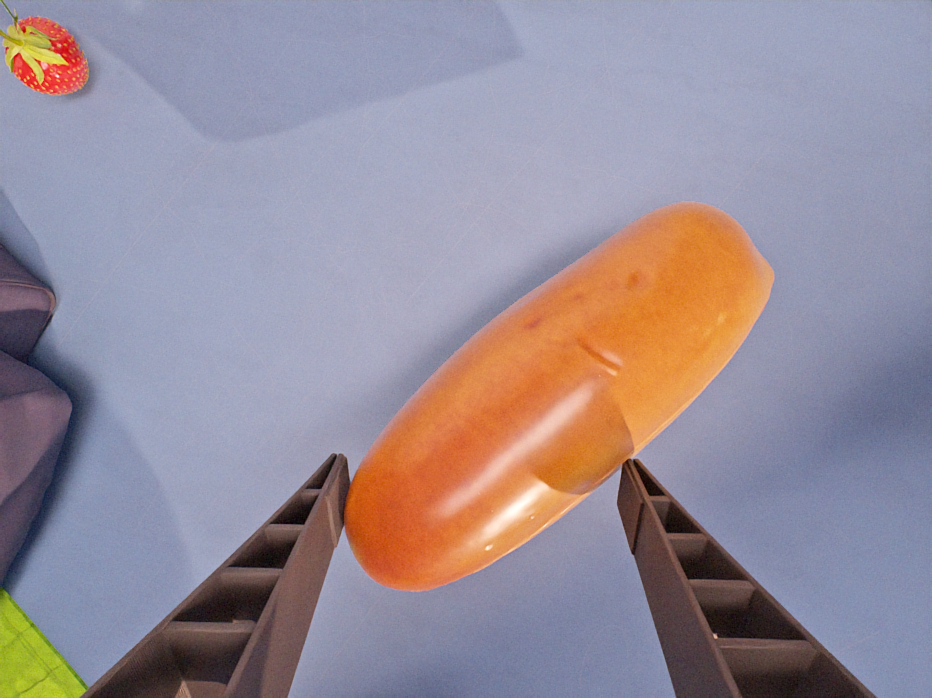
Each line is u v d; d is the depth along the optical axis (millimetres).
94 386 281
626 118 263
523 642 289
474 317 274
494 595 287
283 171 269
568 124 264
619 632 288
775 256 268
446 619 289
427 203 269
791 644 101
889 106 260
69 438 284
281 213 271
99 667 295
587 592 286
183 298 276
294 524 145
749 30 258
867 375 273
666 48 260
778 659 102
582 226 268
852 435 276
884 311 270
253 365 278
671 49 260
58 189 272
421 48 262
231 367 278
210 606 118
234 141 268
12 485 224
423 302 273
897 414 274
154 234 273
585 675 290
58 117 268
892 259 267
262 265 273
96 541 289
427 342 275
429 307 274
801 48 259
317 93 265
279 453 282
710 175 265
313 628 291
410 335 275
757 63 260
